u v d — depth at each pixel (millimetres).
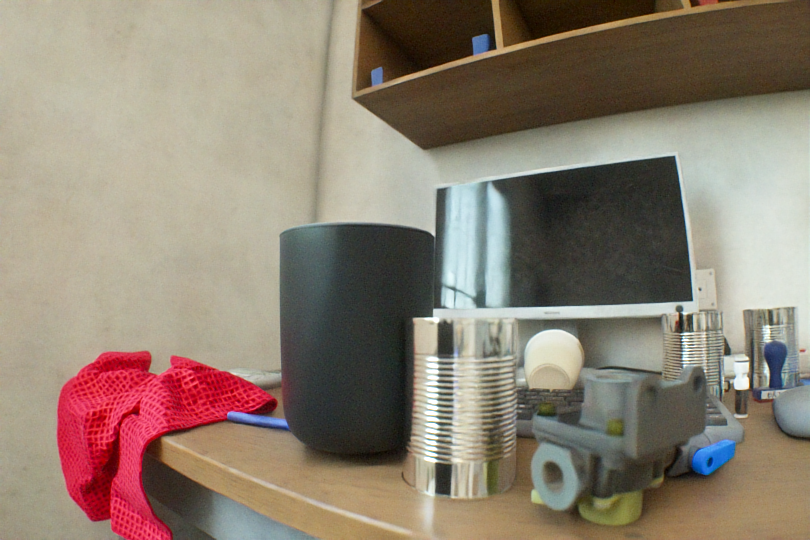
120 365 433
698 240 689
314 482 243
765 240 623
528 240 706
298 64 1152
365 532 195
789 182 609
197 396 377
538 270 685
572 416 216
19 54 519
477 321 235
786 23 448
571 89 718
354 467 274
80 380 371
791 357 400
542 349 515
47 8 552
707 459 207
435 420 231
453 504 215
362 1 815
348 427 268
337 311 276
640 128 771
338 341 274
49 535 487
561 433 191
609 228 639
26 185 543
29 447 499
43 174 569
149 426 318
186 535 520
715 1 478
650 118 762
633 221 621
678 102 724
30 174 549
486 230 750
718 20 479
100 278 652
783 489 171
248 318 944
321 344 276
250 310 952
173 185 797
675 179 598
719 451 211
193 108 844
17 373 506
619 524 173
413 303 296
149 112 751
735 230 655
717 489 193
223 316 884
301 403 279
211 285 864
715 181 684
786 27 456
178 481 349
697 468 208
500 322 240
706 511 170
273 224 1039
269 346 992
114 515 323
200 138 859
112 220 679
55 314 574
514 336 251
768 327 420
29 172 547
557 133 861
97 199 655
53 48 572
